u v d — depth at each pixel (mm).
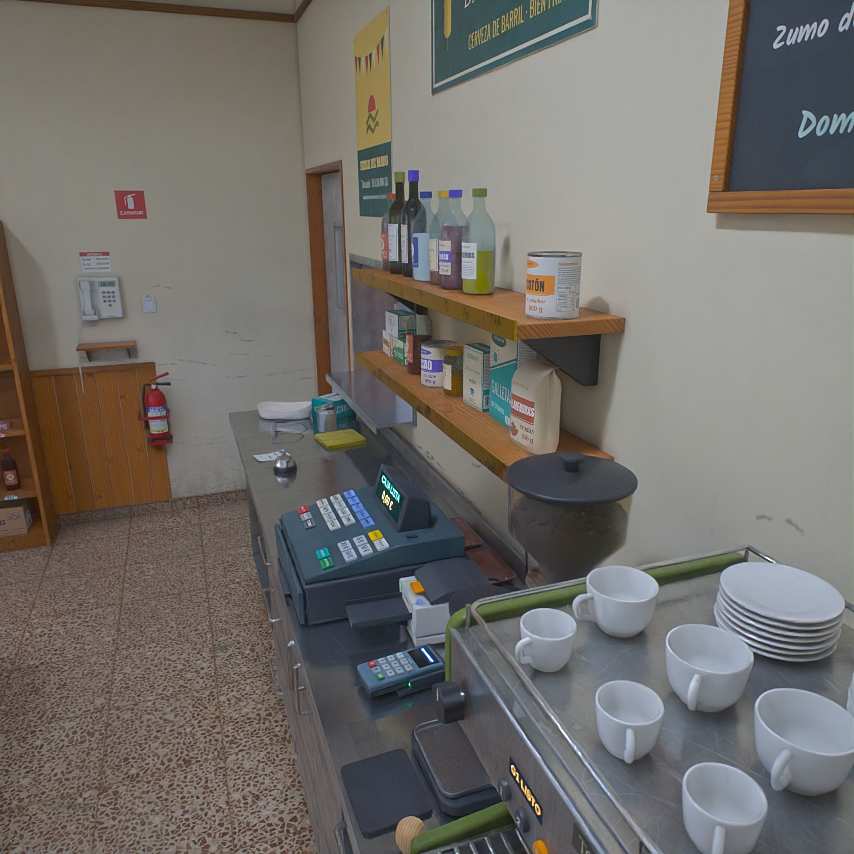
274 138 4017
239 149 3971
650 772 620
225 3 3746
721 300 1075
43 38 3517
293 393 4482
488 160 1790
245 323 4254
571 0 1358
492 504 2008
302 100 3969
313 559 1674
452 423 1587
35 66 3538
